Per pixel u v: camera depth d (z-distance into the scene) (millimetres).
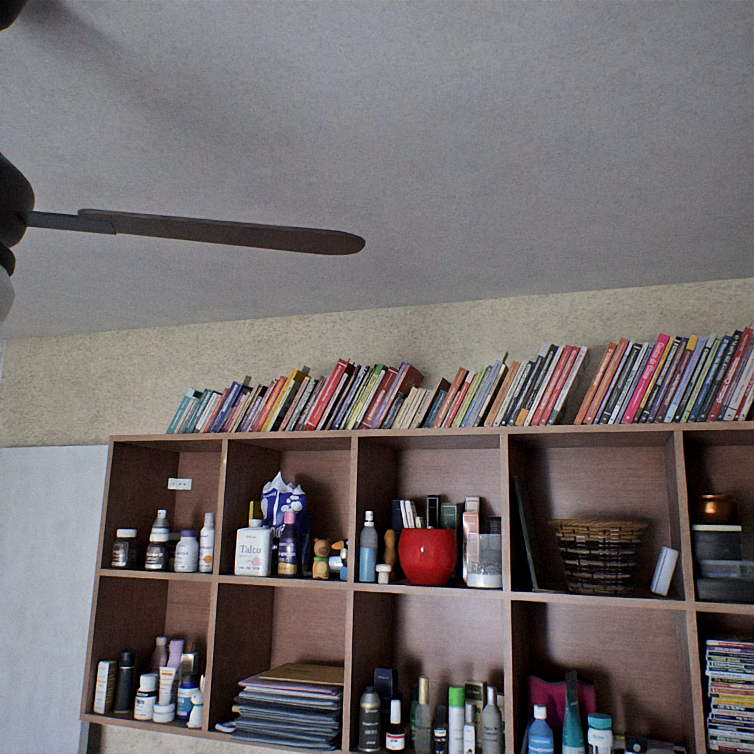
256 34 966
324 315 2258
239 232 822
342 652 1997
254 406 2035
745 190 1376
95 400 2496
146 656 2112
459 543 1867
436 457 2028
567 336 1980
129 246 1738
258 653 1997
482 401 1733
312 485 2139
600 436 1653
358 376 1937
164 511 2052
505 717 1515
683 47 972
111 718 1831
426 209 1493
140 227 827
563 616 1822
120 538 1974
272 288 2029
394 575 1767
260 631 2015
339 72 1044
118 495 2028
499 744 1539
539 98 1096
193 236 861
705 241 1624
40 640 2216
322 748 1613
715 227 1548
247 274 1918
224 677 1822
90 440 2465
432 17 926
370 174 1348
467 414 1752
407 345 2138
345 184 1391
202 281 1983
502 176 1344
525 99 1099
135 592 2078
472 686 1684
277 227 796
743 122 1147
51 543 2284
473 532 1787
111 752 2177
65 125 1204
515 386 1692
